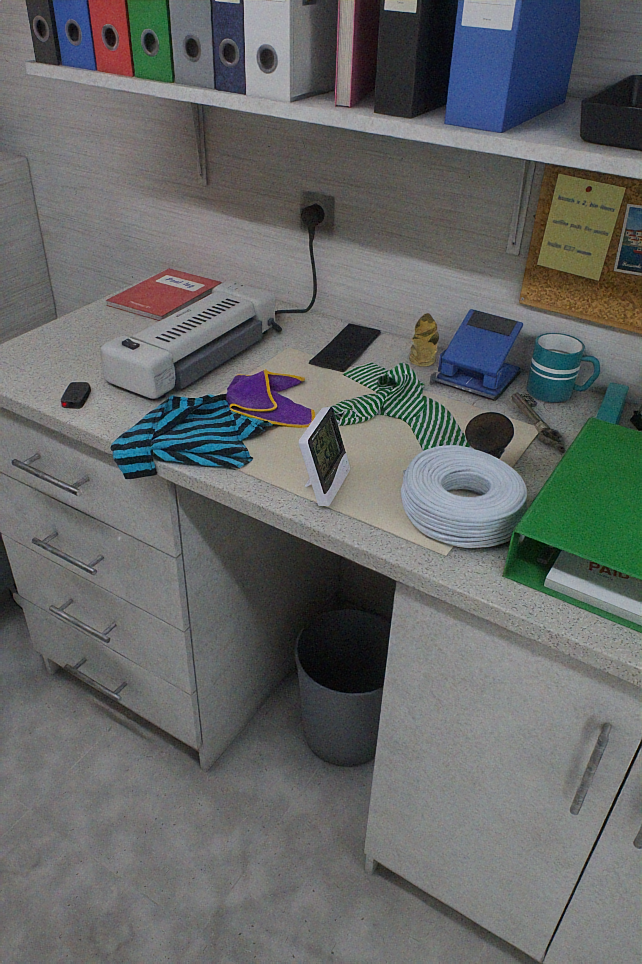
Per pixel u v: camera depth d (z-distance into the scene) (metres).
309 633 1.704
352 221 1.469
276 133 1.463
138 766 1.710
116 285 1.913
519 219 1.291
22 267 1.948
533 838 1.158
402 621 1.074
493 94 0.936
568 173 1.203
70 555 1.502
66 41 1.230
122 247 1.836
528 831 1.157
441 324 1.476
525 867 1.206
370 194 1.421
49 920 1.447
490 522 0.993
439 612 1.025
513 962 1.410
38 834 1.579
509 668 1.007
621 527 0.946
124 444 1.182
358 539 1.033
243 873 1.527
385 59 0.986
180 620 1.399
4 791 1.653
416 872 1.393
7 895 1.481
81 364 1.403
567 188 1.213
